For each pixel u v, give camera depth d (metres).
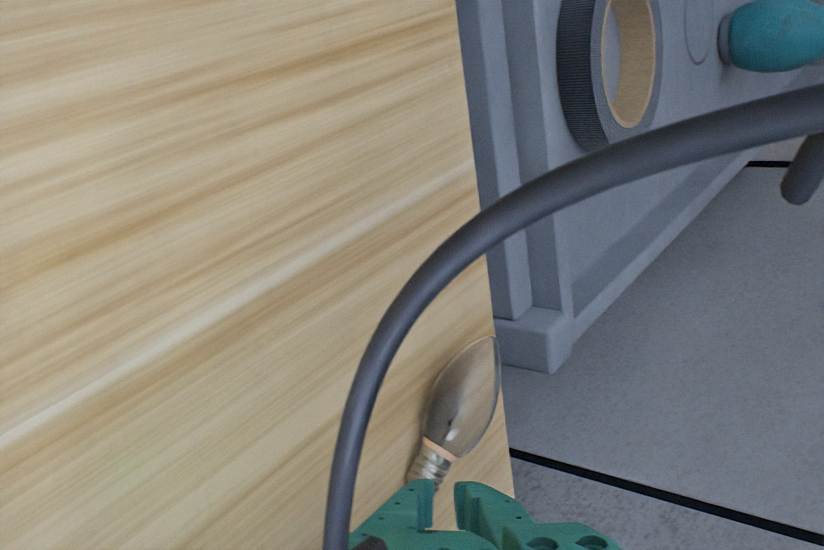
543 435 0.659
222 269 0.209
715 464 0.589
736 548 0.513
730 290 0.829
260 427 0.223
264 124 0.217
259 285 0.219
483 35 0.424
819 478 0.557
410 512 0.209
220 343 0.210
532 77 0.439
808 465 0.570
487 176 0.448
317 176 0.234
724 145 0.068
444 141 0.280
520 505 0.214
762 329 0.748
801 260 0.862
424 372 0.280
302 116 0.227
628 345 0.766
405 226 0.266
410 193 0.267
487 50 0.427
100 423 0.185
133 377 0.191
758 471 0.574
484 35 0.424
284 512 0.232
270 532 0.228
